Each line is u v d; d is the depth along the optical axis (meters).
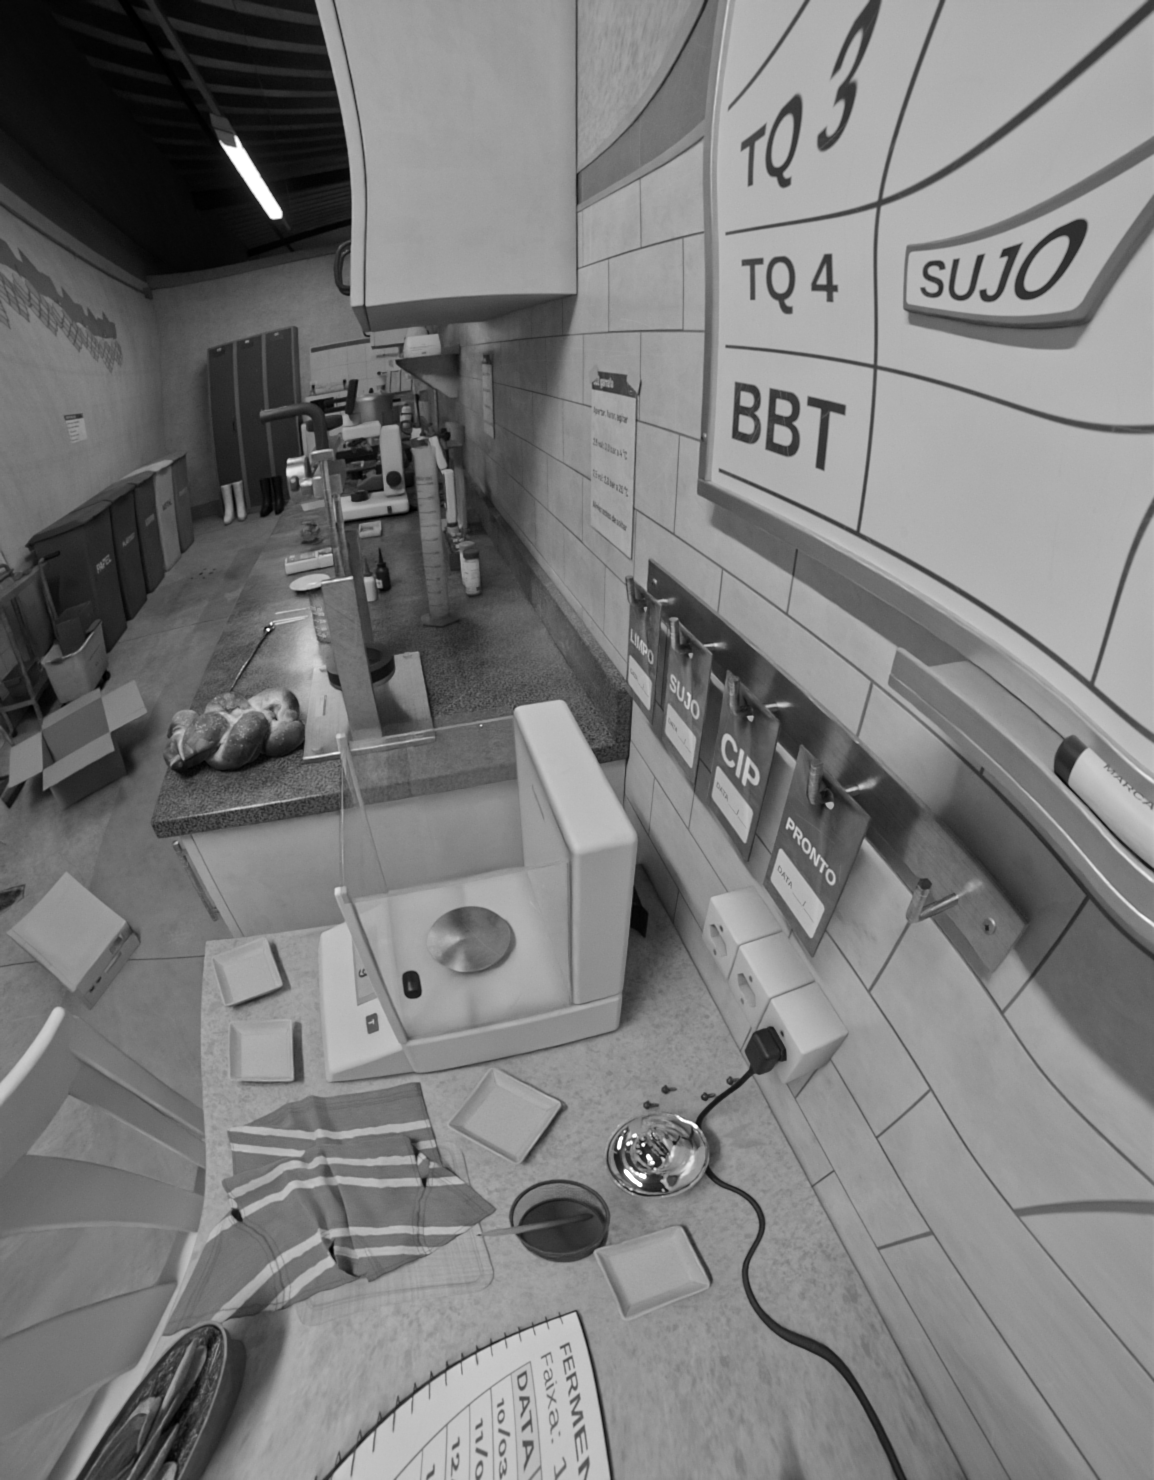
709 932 0.557
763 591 0.466
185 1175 0.933
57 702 2.693
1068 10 0.159
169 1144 0.599
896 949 0.364
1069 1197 0.213
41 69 3.638
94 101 4.085
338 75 0.474
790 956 0.487
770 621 0.464
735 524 0.485
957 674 0.248
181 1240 0.577
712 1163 0.508
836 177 0.232
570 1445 0.306
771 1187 0.473
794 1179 0.476
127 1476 0.292
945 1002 0.314
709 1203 0.466
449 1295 0.372
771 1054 0.429
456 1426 0.311
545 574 1.122
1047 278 0.157
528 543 1.243
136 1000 1.324
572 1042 0.638
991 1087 0.258
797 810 0.397
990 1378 0.280
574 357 0.774
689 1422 0.317
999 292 0.172
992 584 0.239
